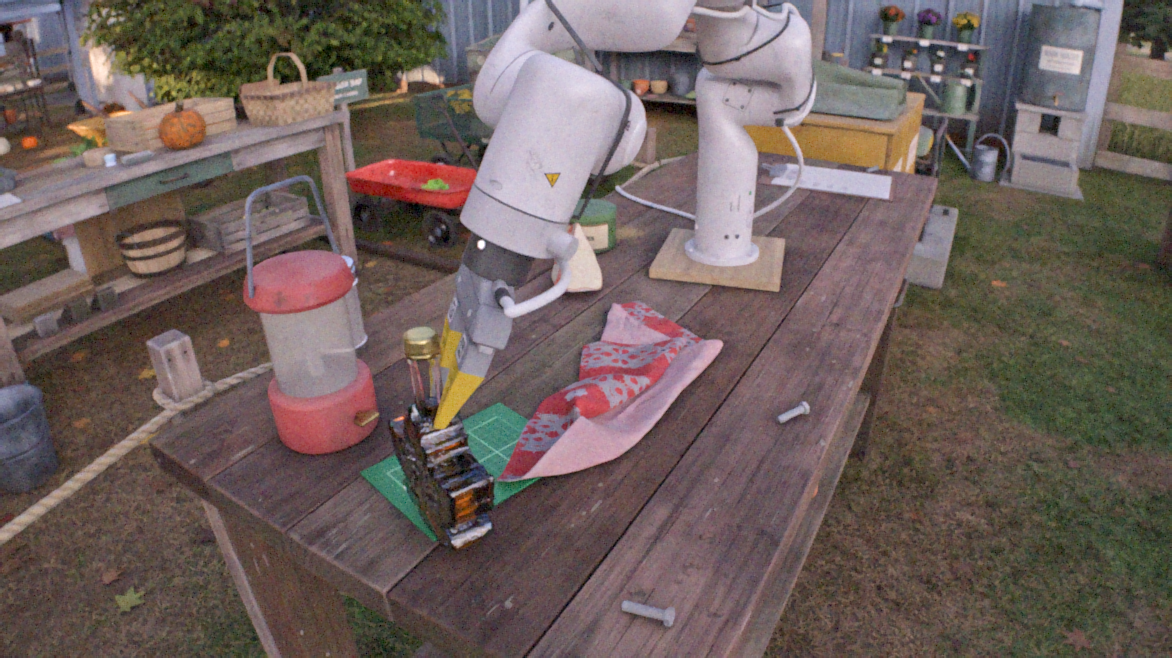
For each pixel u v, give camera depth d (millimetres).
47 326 2129
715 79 1005
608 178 4680
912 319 2888
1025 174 4895
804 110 988
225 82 5274
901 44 5949
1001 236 3864
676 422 752
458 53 8493
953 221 3610
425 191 3496
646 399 784
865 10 5990
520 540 592
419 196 3542
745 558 570
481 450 703
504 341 478
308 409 668
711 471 675
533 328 955
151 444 707
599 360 852
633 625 509
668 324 958
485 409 771
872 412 1948
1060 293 3126
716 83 1004
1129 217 4312
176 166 2404
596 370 833
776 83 979
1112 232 3992
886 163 1948
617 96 467
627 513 623
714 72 952
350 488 650
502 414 762
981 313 2938
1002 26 5439
